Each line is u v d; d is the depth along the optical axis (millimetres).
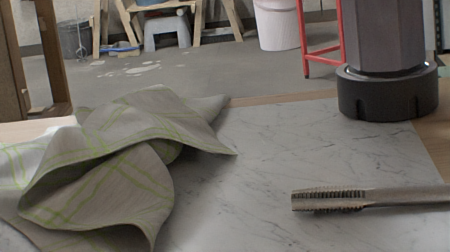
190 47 4979
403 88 408
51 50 3649
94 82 4386
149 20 4975
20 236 333
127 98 443
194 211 337
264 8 4448
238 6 5253
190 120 423
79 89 4271
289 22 4481
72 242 318
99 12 4929
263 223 316
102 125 407
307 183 351
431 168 347
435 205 309
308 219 314
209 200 347
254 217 323
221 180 368
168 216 335
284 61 4271
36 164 415
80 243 316
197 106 461
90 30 5152
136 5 5047
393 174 347
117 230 324
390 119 414
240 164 386
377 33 409
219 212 333
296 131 424
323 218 313
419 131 401
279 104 478
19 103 3051
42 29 3630
